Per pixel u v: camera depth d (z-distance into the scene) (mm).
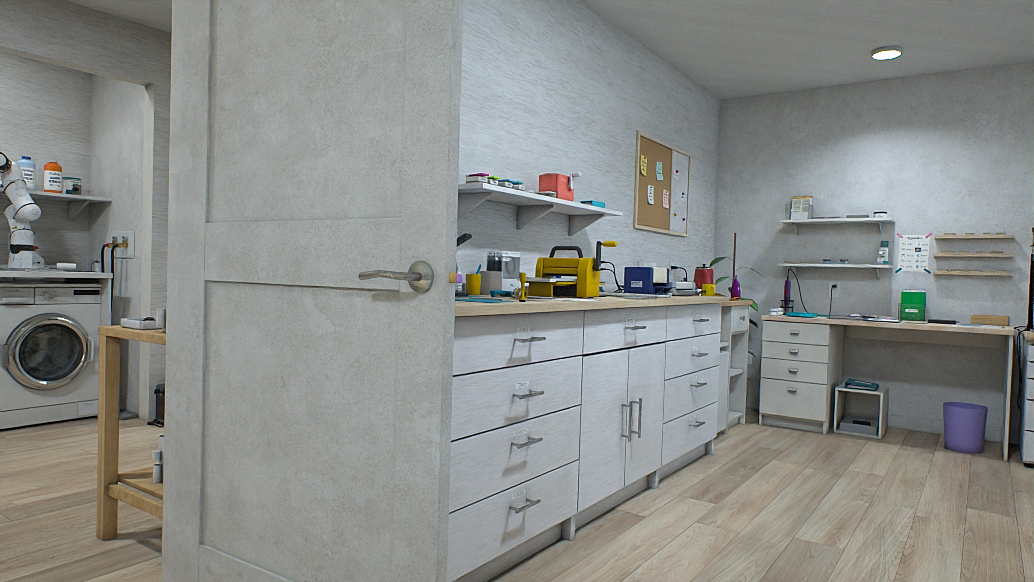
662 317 3133
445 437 1360
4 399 3882
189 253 1813
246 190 1694
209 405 1782
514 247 3163
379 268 1435
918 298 4562
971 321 4355
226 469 1743
